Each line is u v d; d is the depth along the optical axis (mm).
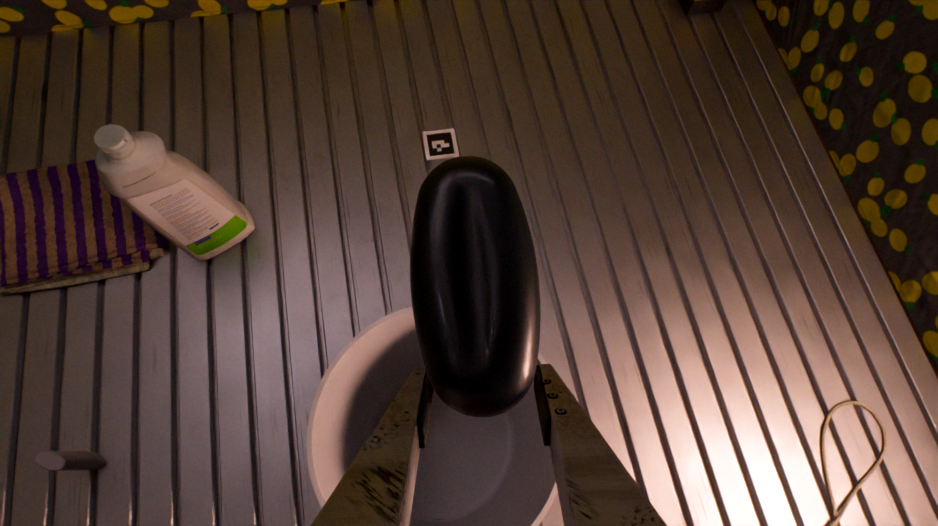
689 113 878
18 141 779
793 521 666
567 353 734
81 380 669
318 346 704
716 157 851
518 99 865
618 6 951
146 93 822
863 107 793
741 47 936
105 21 854
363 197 784
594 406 700
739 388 721
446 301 160
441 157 817
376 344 505
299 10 900
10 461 635
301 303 722
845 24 800
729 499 670
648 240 791
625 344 732
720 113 882
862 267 798
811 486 682
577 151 840
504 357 155
